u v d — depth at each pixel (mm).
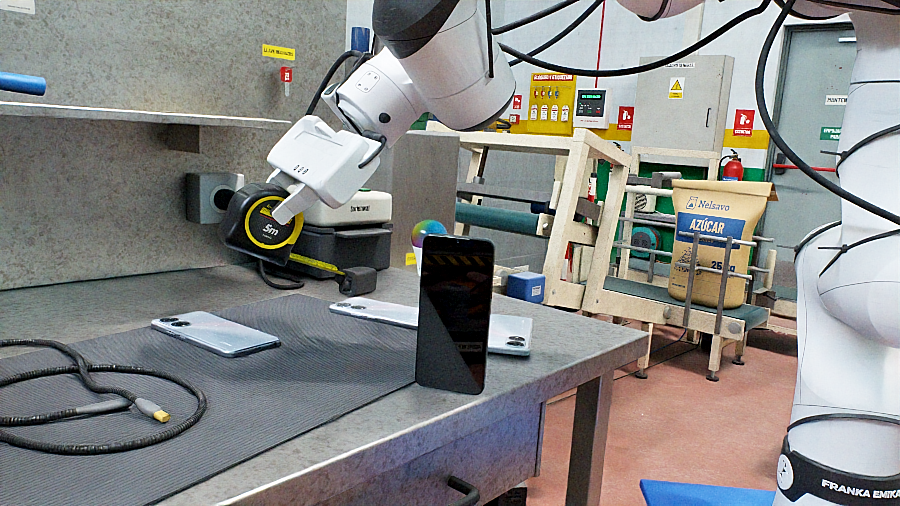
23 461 511
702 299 3438
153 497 474
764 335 4226
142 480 495
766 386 3302
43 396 627
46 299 954
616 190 2694
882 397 674
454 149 1815
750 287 3573
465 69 662
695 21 5534
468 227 3186
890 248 608
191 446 551
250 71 1222
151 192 1123
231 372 717
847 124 680
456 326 698
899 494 684
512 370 789
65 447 523
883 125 641
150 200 1124
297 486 526
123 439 555
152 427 580
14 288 994
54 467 505
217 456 538
